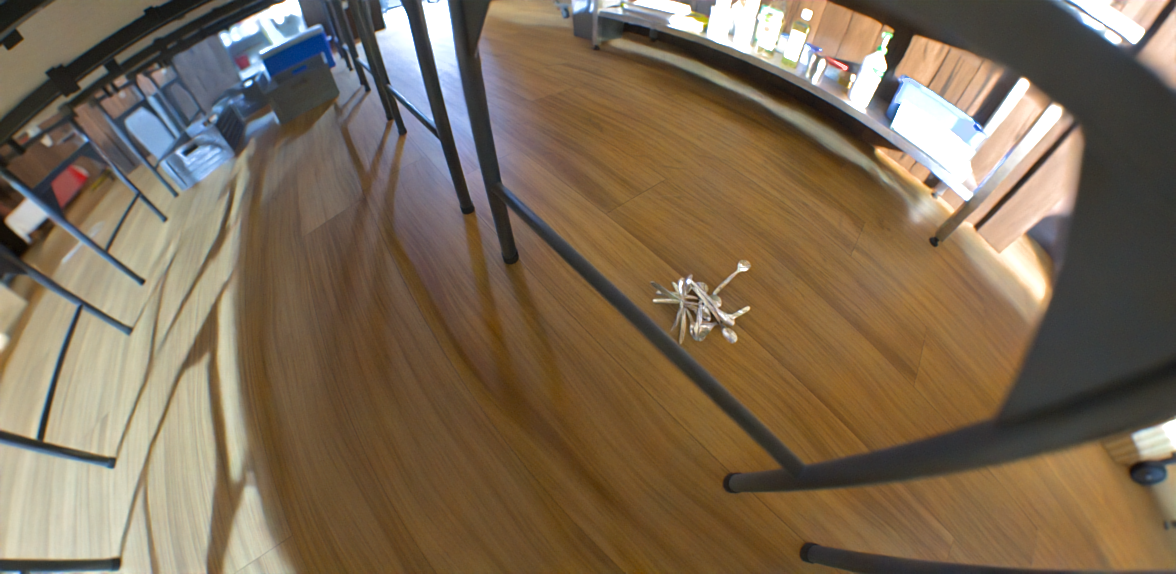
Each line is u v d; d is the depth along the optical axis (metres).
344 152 0.945
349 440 0.431
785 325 0.594
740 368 0.542
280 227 0.723
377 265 0.649
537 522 0.392
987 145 0.699
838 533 0.354
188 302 0.547
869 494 0.385
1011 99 0.507
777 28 0.876
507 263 0.657
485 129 0.407
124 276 0.577
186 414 0.378
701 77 1.375
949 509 0.330
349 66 1.601
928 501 0.352
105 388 0.332
